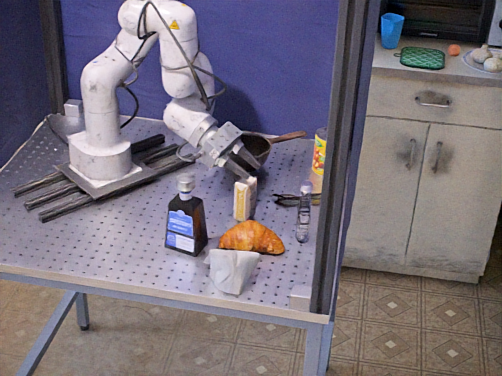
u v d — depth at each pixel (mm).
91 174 1928
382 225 2839
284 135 2072
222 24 2062
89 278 1684
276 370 2587
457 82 2476
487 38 2617
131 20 1692
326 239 1522
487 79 2454
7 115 2013
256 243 1749
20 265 1711
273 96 2144
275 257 1761
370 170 2728
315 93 2120
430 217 2787
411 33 2641
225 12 2043
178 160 2048
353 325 2773
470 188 2699
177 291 1657
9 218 1849
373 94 2575
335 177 1445
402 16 2580
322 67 2077
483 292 2940
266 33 2055
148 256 1750
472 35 2609
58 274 1696
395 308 2852
